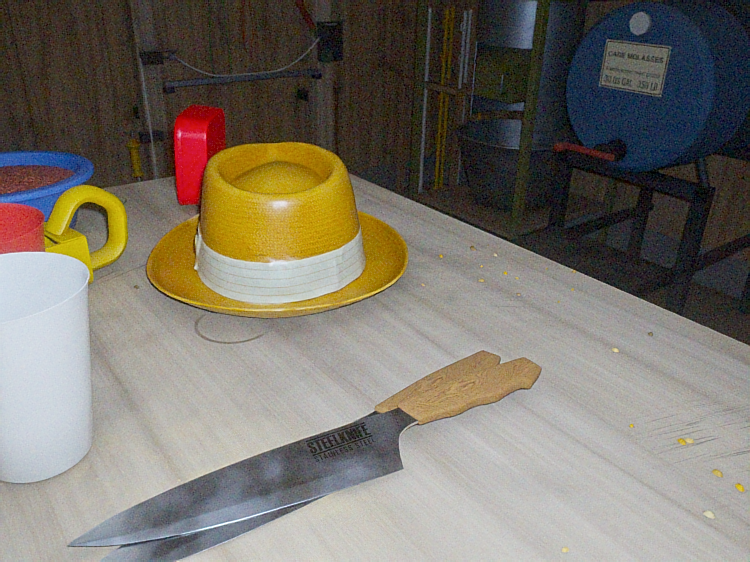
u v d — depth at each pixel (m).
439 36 3.380
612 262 1.973
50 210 0.675
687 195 1.847
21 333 0.335
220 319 0.573
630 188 2.722
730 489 0.399
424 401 0.443
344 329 0.562
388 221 0.800
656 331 0.571
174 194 0.873
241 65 2.783
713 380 0.505
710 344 0.553
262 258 0.574
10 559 0.341
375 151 3.403
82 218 0.786
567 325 0.577
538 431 0.445
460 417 0.457
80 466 0.405
